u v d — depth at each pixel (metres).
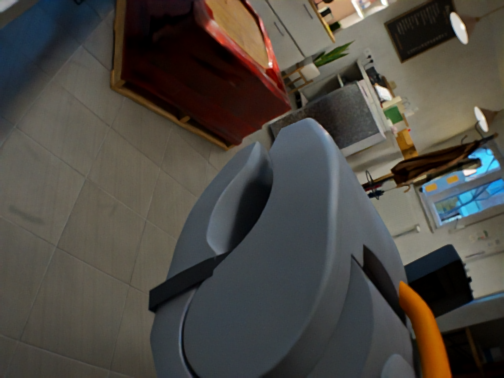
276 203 0.112
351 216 0.105
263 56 1.928
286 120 2.948
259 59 1.833
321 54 3.779
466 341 2.024
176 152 1.731
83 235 1.099
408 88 4.237
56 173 1.094
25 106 1.073
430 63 3.943
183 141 1.822
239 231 0.143
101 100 1.404
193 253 0.121
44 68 1.195
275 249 0.098
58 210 1.052
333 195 0.100
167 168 1.621
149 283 1.261
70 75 1.299
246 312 0.089
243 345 0.082
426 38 3.694
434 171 2.862
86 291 1.028
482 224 3.882
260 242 0.104
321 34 3.359
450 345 2.079
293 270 0.089
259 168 0.161
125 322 1.103
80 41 1.414
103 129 1.356
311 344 0.078
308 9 3.166
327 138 0.126
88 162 1.230
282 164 0.128
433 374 0.090
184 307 0.105
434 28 3.593
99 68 1.463
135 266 1.238
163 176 1.574
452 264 1.359
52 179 1.073
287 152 0.134
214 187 0.150
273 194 0.116
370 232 0.117
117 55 1.529
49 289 0.928
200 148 1.940
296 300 0.082
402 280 0.140
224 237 0.132
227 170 0.159
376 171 3.434
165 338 0.100
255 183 0.154
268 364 0.075
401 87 4.233
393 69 4.045
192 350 0.091
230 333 0.087
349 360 0.077
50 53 1.244
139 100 1.596
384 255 0.125
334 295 0.084
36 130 1.081
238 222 0.144
